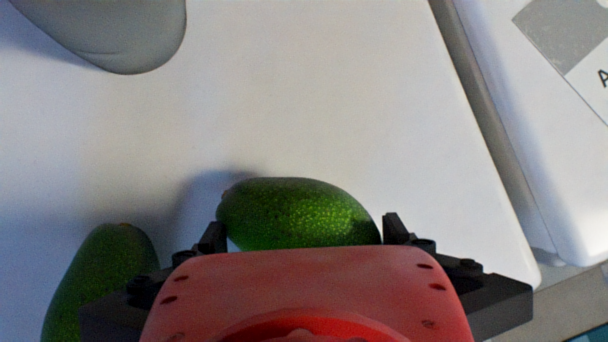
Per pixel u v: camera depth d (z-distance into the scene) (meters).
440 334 0.149
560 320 1.356
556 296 1.358
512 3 0.344
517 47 0.343
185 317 0.165
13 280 0.307
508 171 0.375
